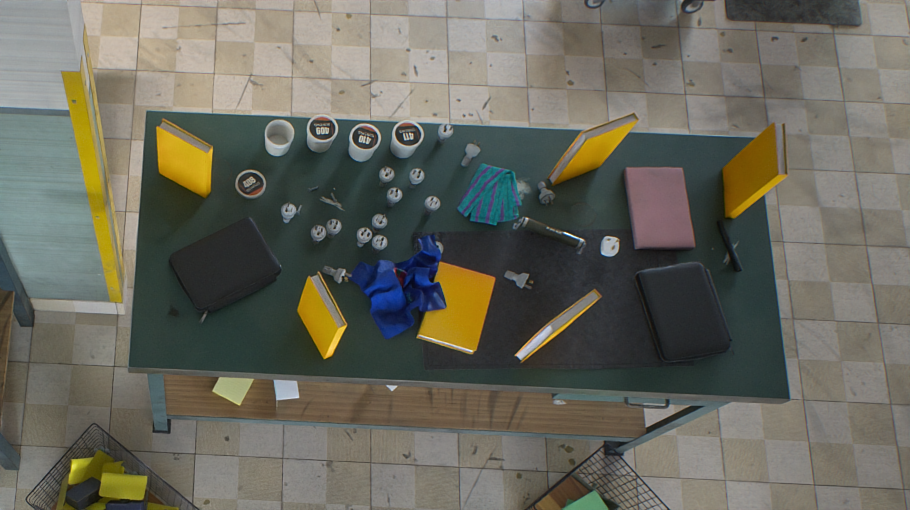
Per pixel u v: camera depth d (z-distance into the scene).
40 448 2.978
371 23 3.395
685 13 3.398
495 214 2.281
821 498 2.930
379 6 3.414
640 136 2.366
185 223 2.305
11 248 2.643
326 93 3.318
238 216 2.309
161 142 2.186
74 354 3.061
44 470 2.959
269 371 2.203
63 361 3.055
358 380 2.208
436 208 2.255
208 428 2.994
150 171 2.343
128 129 3.282
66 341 3.073
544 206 2.315
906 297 3.108
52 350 3.065
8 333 2.743
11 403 3.018
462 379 2.197
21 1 1.631
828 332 3.076
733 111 3.296
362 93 3.318
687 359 2.184
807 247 3.157
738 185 2.257
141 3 3.419
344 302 2.249
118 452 2.974
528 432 2.787
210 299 2.214
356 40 3.376
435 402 2.811
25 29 1.704
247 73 3.340
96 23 3.397
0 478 2.953
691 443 2.978
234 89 3.323
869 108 3.298
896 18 3.396
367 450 2.974
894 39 3.372
